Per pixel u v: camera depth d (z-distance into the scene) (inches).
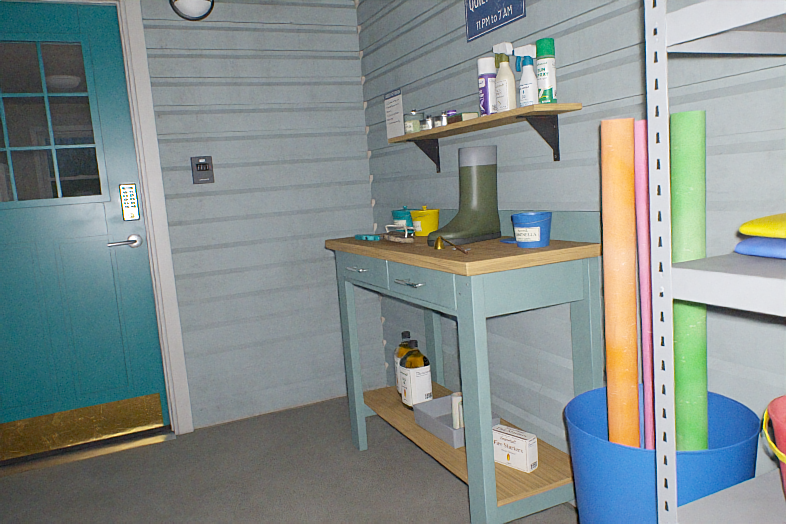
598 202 71.00
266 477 97.37
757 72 52.25
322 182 126.45
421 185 109.18
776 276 31.21
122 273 114.39
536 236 70.11
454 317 104.11
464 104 94.04
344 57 125.92
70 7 107.45
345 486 92.44
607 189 49.48
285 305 124.71
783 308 30.33
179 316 116.45
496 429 77.17
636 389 51.45
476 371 65.63
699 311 48.19
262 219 121.40
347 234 128.96
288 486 93.84
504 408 93.62
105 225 112.56
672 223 48.76
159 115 112.16
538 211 78.86
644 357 54.96
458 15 91.67
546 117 74.28
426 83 104.11
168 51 112.46
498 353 93.12
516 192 84.02
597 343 72.08
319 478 95.64
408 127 99.76
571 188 73.97
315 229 125.97
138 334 116.41
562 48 72.45
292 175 123.11
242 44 117.08
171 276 114.79
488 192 81.80
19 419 109.45
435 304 72.38
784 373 53.36
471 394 67.21
